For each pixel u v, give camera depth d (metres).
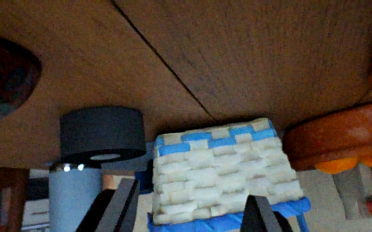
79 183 0.444
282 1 0.146
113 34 0.154
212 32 0.165
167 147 0.331
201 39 0.171
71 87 0.210
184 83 0.232
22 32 0.142
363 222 1.153
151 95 0.247
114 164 0.593
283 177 0.327
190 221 0.302
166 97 0.257
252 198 0.115
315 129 0.406
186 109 0.299
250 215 0.113
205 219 0.298
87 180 0.452
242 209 0.308
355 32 0.188
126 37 0.158
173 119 0.329
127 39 0.160
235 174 0.319
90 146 0.245
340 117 0.383
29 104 0.230
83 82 0.205
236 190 0.316
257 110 0.340
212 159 0.326
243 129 0.345
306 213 1.213
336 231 1.170
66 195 0.436
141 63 0.189
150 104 0.269
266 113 0.359
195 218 0.303
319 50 0.206
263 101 0.308
